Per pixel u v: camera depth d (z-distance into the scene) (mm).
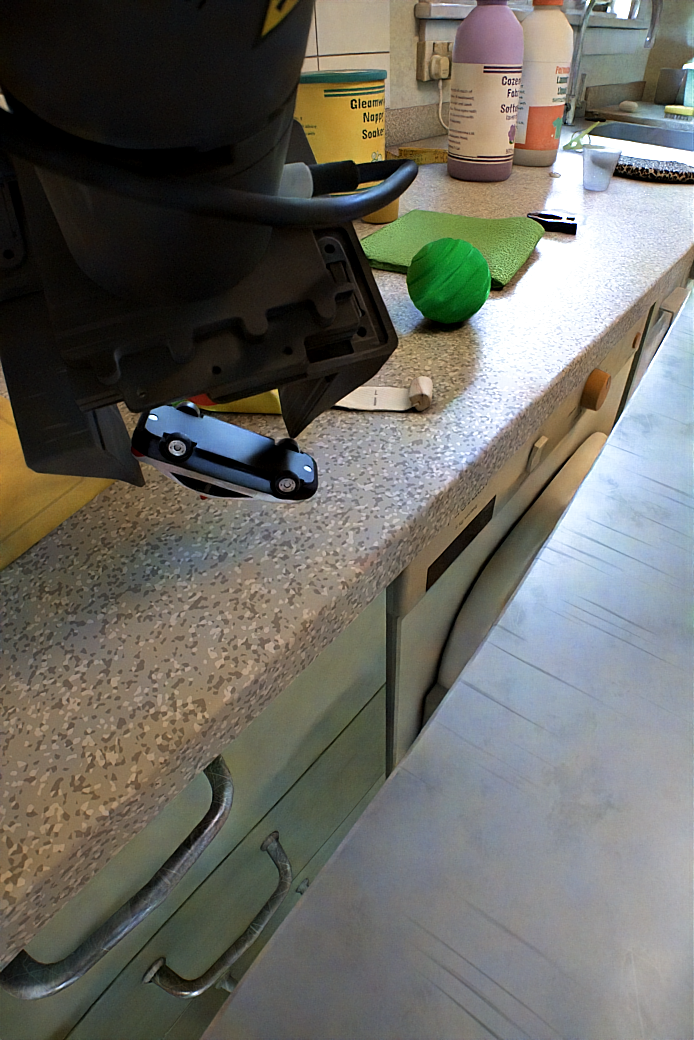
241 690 212
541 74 772
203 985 355
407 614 457
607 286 483
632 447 263
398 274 500
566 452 681
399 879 135
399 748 675
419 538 288
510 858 138
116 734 195
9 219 142
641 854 136
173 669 215
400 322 426
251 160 96
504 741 162
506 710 170
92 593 243
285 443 233
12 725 196
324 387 181
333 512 277
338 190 148
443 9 915
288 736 369
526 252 512
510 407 340
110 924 213
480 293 390
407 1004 115
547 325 422
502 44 646
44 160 75
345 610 255
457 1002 115
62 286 128
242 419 337
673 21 1754
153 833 282
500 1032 111
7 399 370
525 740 162
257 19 66
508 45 648
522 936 124
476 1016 113
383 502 282
